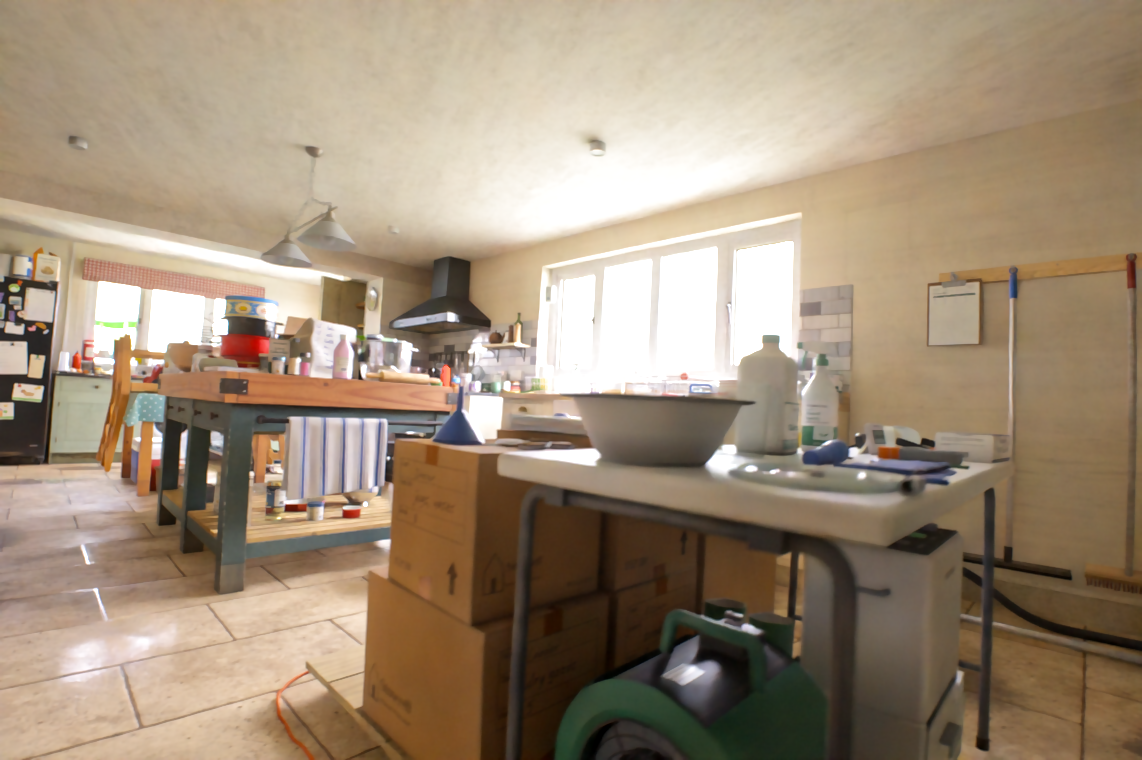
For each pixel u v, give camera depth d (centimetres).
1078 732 141.0
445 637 102.5
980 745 133.0
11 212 476.4
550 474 82.8
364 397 254.2
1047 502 235.4
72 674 146.0
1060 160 239.0
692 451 81.6
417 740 107.2
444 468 106.4
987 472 100.9
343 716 137.4
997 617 230.0
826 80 227.6
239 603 207.1
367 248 525.5
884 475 70.6
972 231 261.9
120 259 600.6
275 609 203.8
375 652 121.4
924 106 241.0
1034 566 230.8
